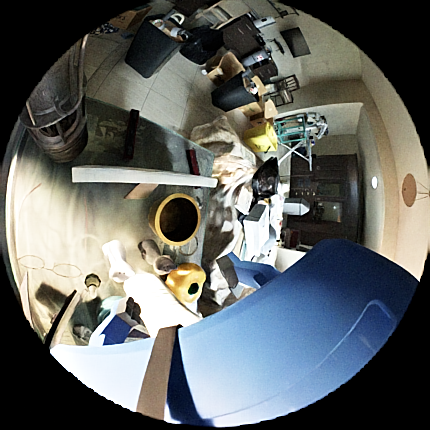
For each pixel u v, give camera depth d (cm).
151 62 62.3
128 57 55.7
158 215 22.8
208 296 90.8
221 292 97.1
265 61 185.6
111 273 14.0
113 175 11.1
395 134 82.5
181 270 30.1
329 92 190.8
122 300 7.4
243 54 170.1
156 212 22.5
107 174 10.7
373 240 208.1
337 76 155.1
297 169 439.5
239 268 7.8
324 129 228.4
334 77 163.2
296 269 5.1
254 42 135.6
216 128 95.3
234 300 111.2
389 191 122.2
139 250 24.9
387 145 115.4
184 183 17.8
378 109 110.2
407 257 63.3
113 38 39.6
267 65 185.7
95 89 53.8
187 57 98.9
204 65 123.2
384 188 130.3
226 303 98.5
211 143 104.3
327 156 363.1
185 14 71.0
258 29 96.2
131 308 7.3
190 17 81.2
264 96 268.7
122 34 41.9
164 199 23.5
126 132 20.8
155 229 23.3
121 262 16.4
